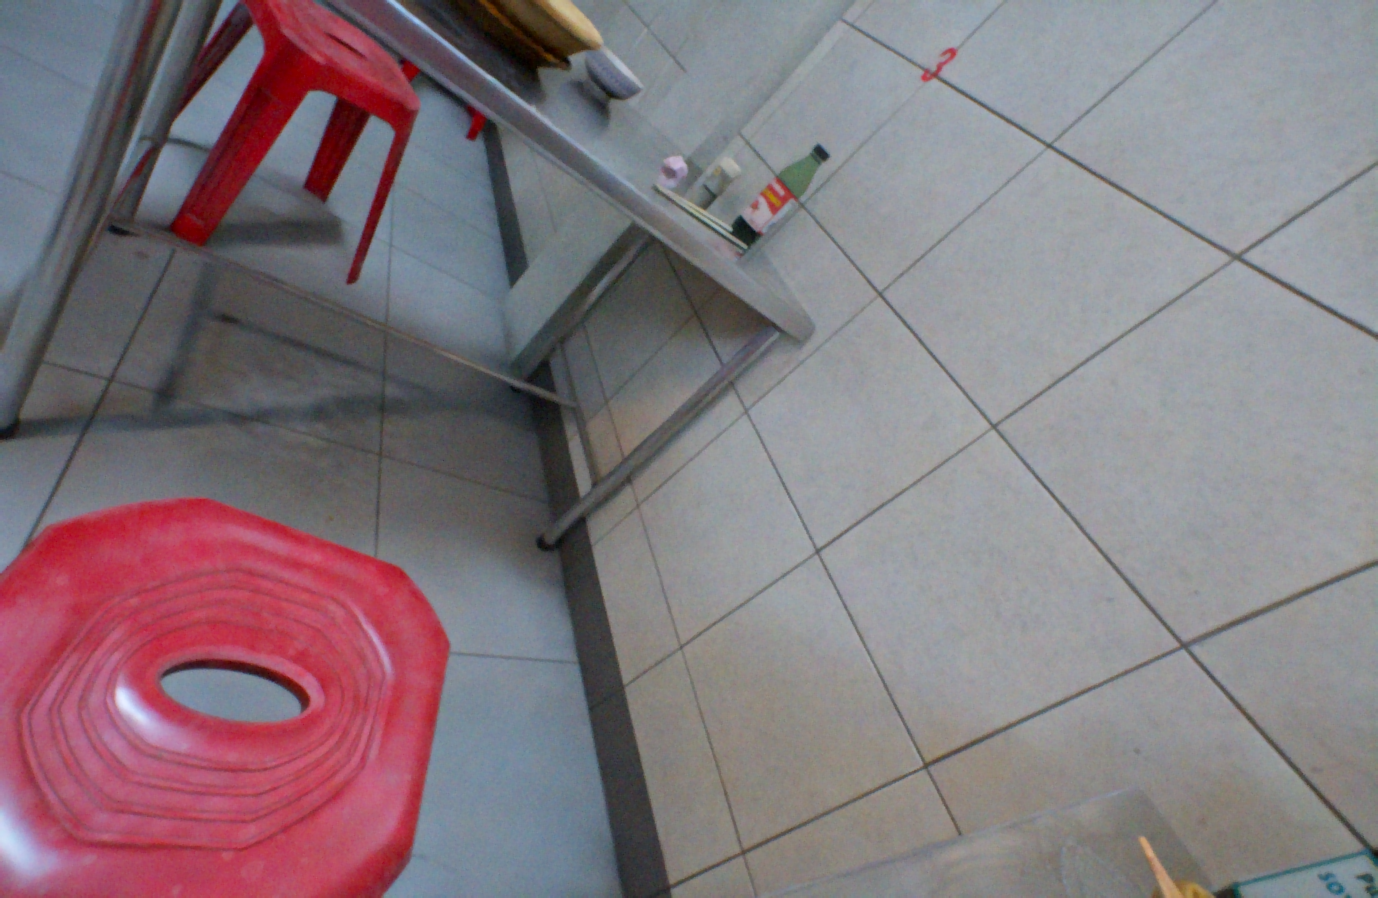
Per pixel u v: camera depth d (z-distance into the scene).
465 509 1.248
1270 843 0.524
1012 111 0.925
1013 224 0.864
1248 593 0.579
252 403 1.060
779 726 0.862
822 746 0.810
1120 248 0.755
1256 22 0.738
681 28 1.790
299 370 1.180
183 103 1.299
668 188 0.910
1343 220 0.622
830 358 1.012
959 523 0.782
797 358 1.063
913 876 0.249
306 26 1.139
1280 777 0.531
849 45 1.238
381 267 1.594
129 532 0.404
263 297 1.238
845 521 0.896
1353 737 0.513
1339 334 0.596
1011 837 0.330
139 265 1.086
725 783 0.891
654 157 1.015
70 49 1.330
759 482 1.032
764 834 0.825
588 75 1.046
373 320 1.100
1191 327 0.677
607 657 1.145
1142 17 0.834
